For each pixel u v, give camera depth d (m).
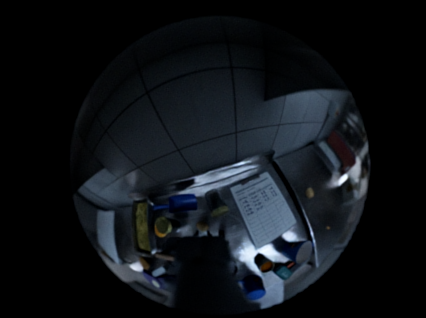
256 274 0.143
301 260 0.081
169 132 0.212
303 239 0.176
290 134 0.347
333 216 0.138
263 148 0.381
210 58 0.092
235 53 0.084
